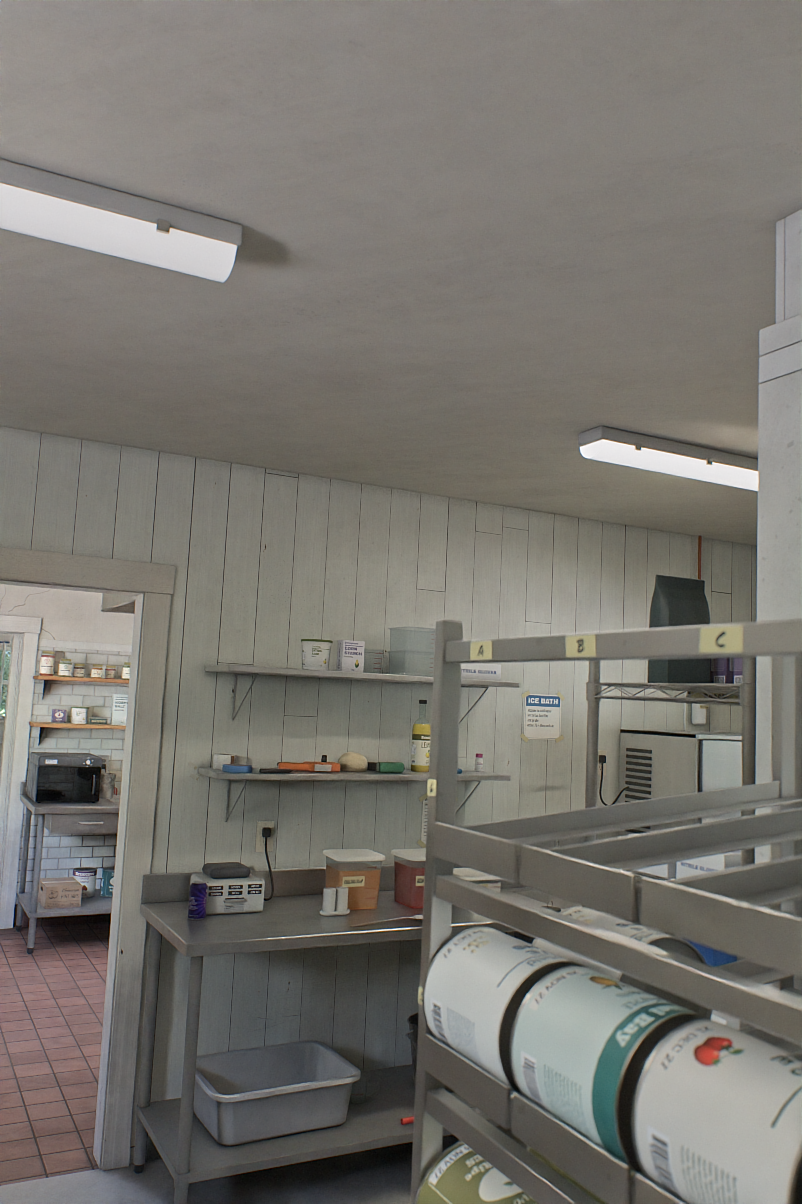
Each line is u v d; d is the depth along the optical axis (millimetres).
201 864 3652
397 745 4067
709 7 1243
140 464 3657
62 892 6274
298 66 1397
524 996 1103
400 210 1794
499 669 4067
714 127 1496
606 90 1419
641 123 1495
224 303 2260
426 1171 1221
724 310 2169
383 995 3954
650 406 2873
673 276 2012
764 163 1587
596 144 1556
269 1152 3115
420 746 3965
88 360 2699
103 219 1753
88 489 3562
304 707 3888
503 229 1847
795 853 1585
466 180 1681
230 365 2685
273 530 3883
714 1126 810
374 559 4081
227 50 1370
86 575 3515
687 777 4166
